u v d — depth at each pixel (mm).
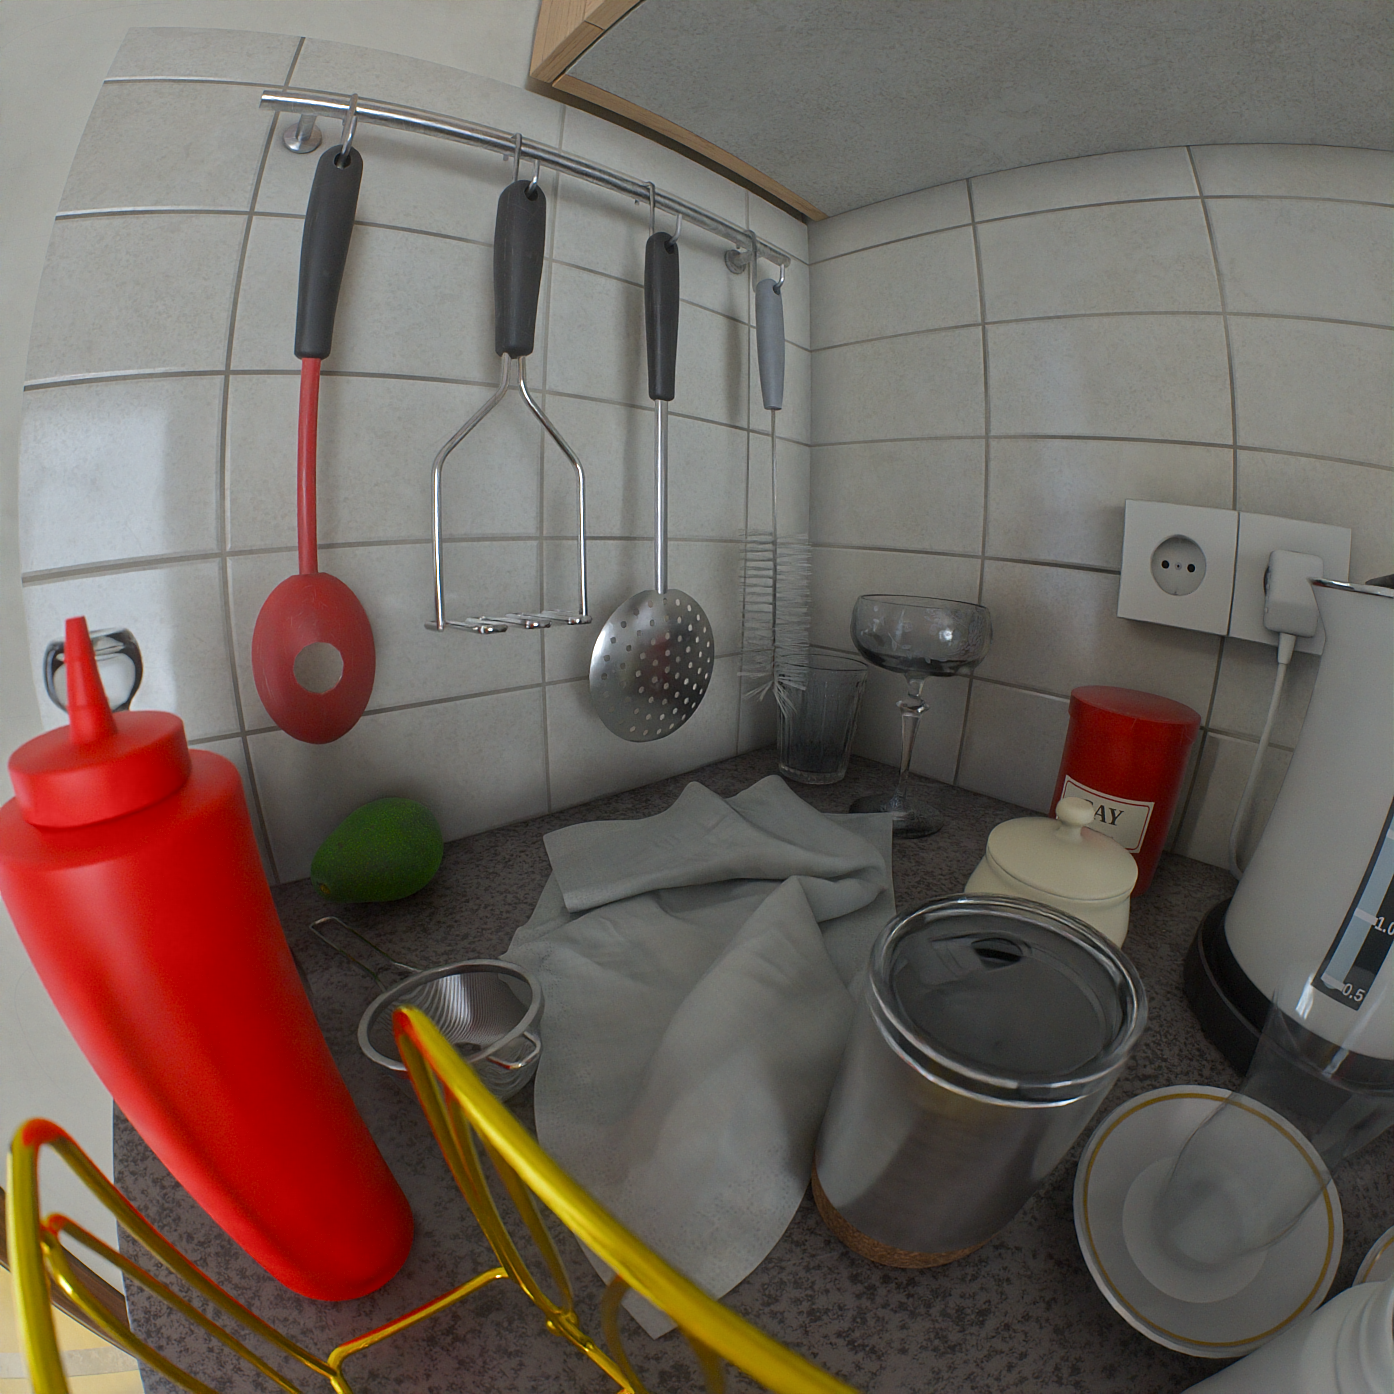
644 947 261
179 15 111
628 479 409
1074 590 369
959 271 379
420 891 311
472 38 238
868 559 509
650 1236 123
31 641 181
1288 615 209
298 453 217
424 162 253
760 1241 121
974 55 197
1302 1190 65
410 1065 71
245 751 273
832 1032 178
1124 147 231
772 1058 167
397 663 327
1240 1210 76
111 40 91
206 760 92
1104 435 327
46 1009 189
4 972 171
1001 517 406
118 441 195
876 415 474
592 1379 77
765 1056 167
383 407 288
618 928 266
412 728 340
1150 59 137
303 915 271
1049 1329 72
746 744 553
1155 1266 74
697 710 500
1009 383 375
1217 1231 74
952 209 364
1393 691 107
